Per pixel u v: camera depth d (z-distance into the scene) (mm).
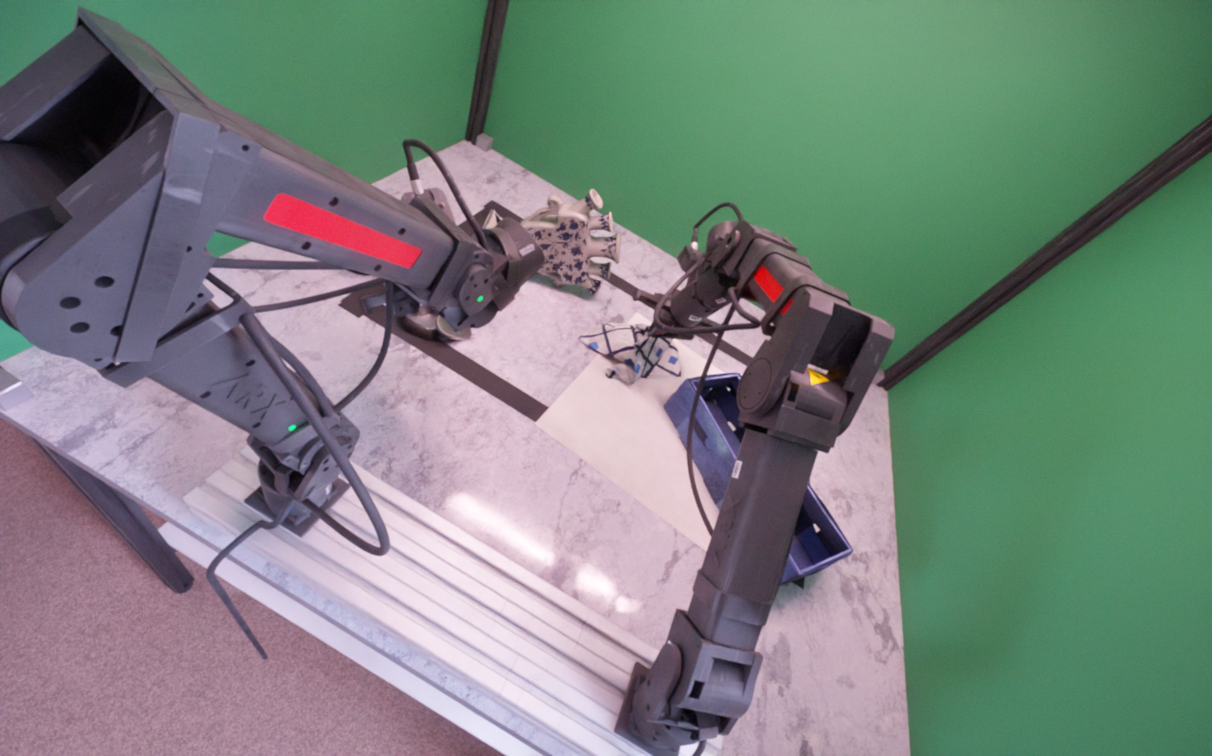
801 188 970
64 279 184
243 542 498
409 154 489
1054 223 850
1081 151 781
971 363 925
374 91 814
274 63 630
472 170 1092
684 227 1113
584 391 807
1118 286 724
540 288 927
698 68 913
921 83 805
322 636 897
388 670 901
